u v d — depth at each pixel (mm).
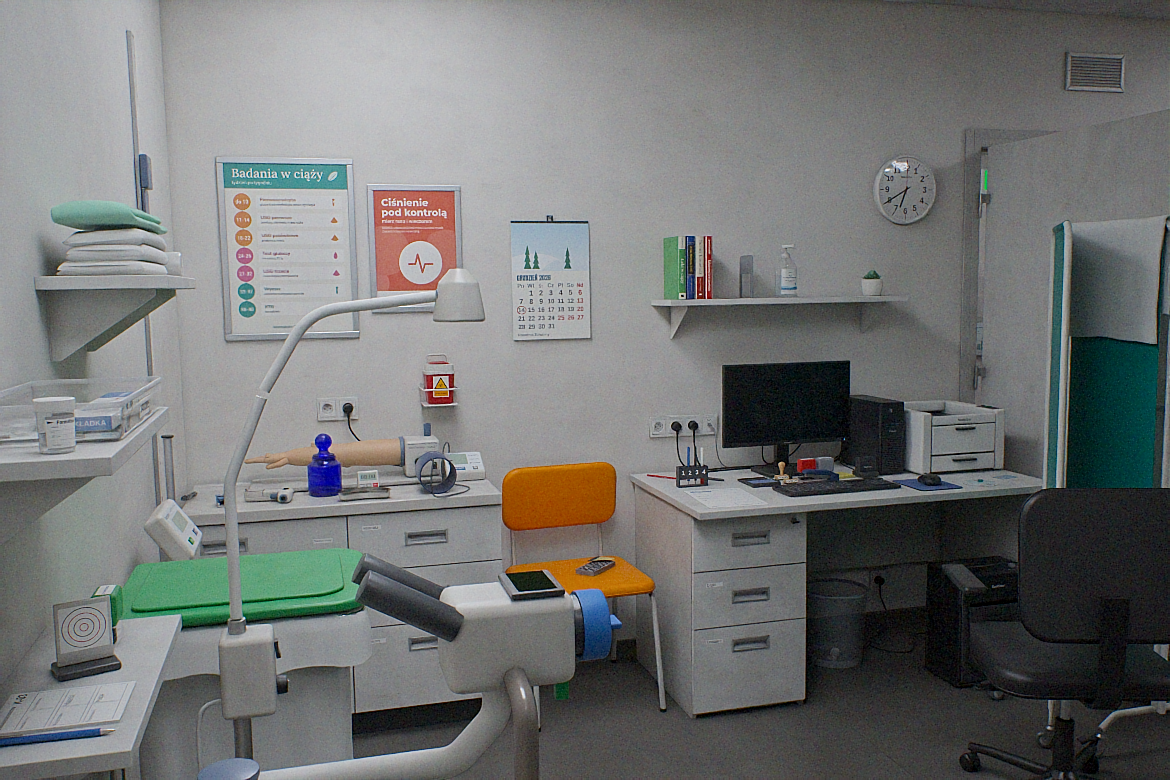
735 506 3401
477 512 3389
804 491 3552
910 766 3136
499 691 949
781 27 4022
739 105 4008
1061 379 3108
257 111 3533
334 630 1852
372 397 3739
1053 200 3937
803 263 4152
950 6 4213
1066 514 2524
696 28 3929
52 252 1776
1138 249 3178
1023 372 4145
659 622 3788
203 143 3497
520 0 3737
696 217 4007
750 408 3938
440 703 3494
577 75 3822
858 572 4369
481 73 3726
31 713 1271
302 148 3585
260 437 3646
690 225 4004
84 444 1233
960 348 4386
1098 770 3092
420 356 3771
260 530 3205
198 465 3599
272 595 1866
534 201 3827
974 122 4299
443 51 3682
